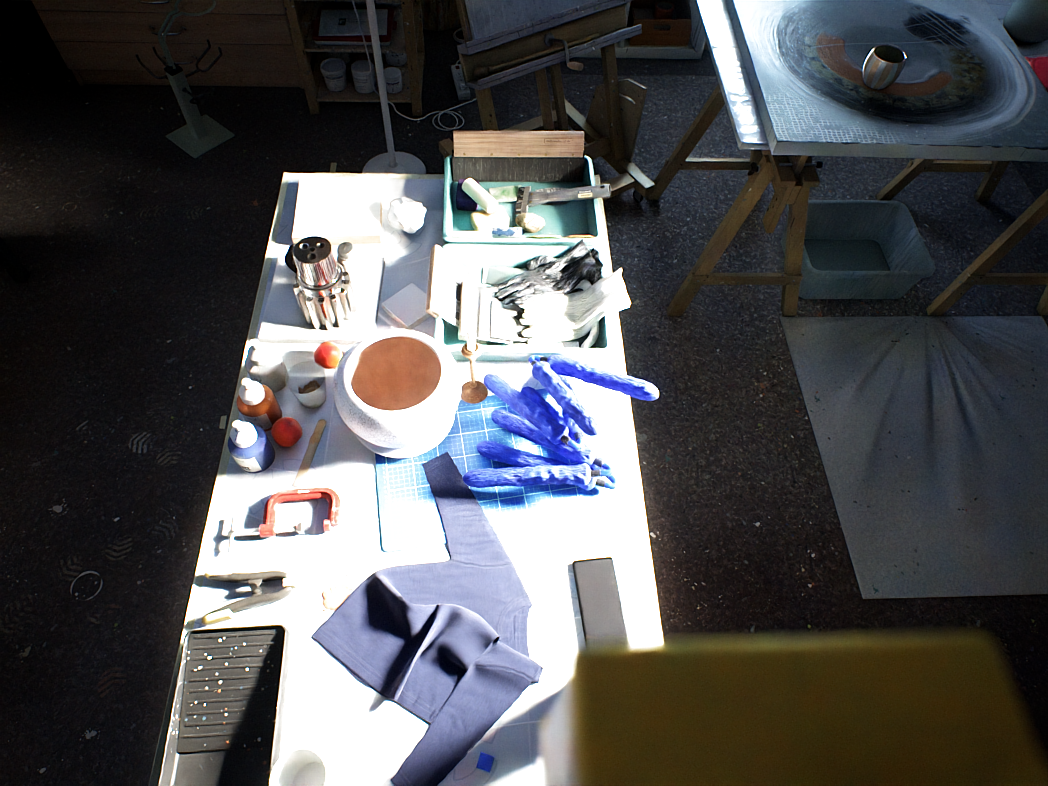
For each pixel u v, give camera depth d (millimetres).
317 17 2875
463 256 1620
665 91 3248
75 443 2165
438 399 1256
